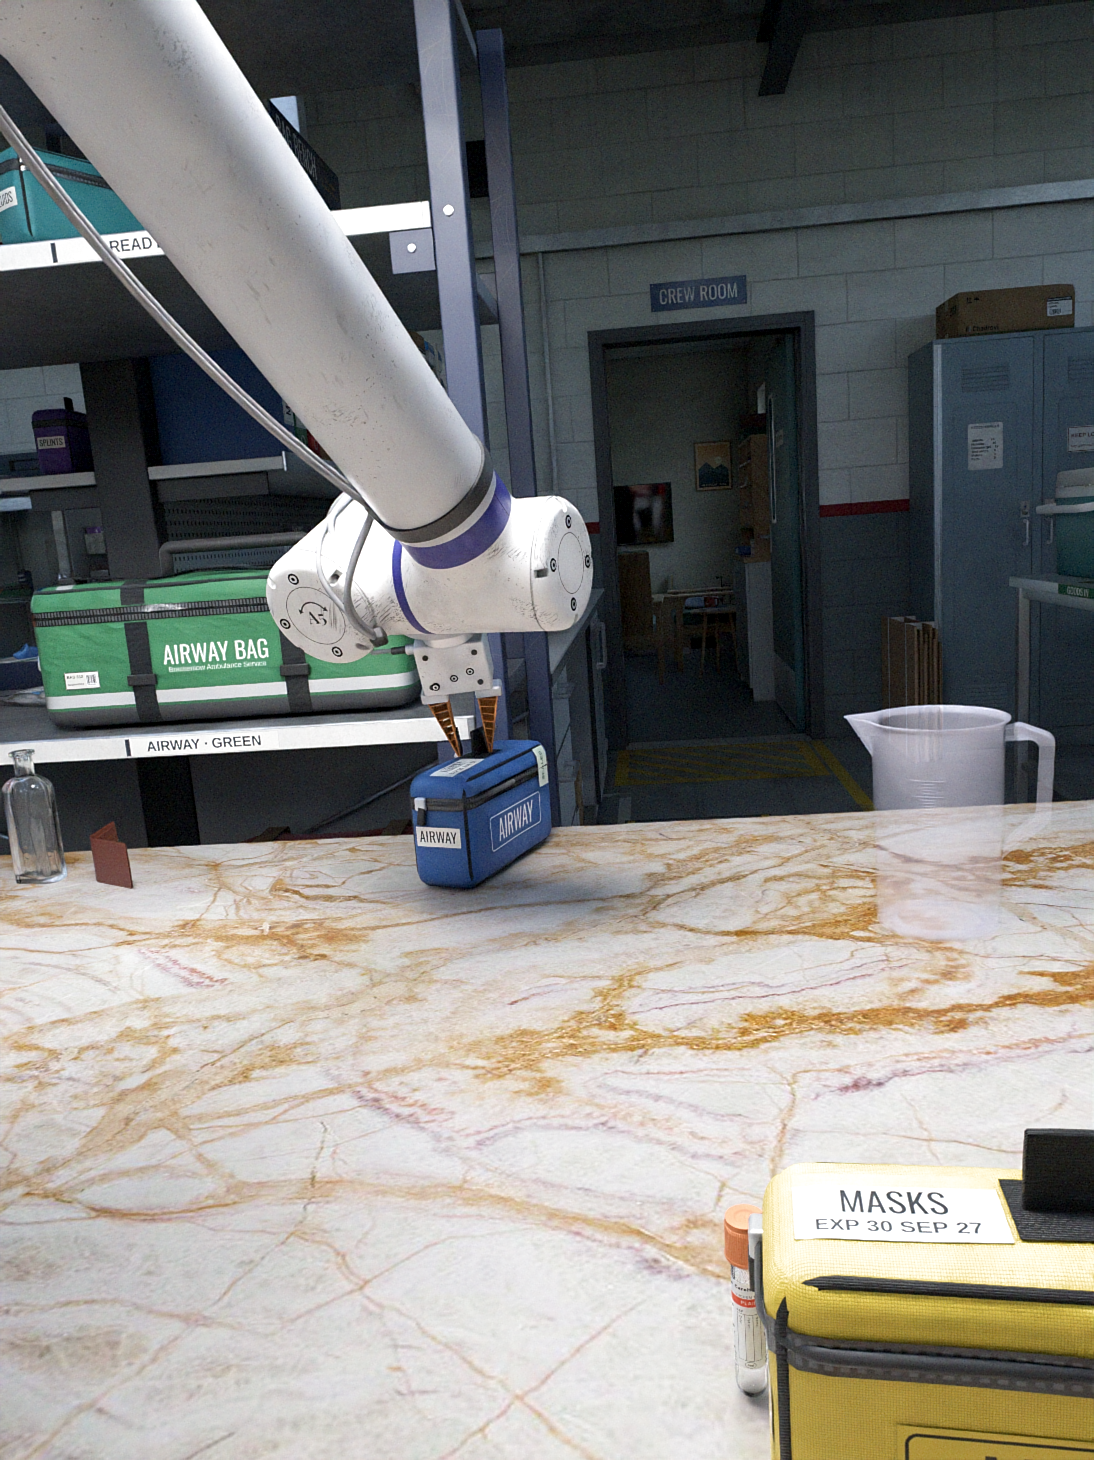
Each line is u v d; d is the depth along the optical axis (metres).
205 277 0.556
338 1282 0.512
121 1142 0.650
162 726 1.394
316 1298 0.502
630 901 1.003
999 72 4.831
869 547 5.276
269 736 1.327
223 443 1.953
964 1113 0.615
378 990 0.844
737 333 5.170
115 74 0.467
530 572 0.756
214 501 2.293
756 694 6.731
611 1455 0.405
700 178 5.020
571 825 2.565
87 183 1.315
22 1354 0.480
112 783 2.021
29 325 1.531
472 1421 0.425
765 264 5.068
